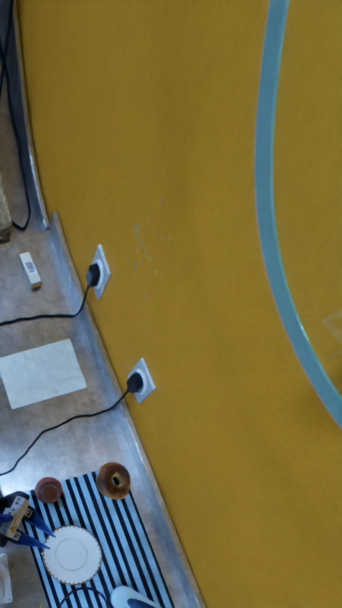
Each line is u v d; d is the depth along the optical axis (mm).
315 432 492
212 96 589
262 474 574
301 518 543
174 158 635
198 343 624
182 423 730
